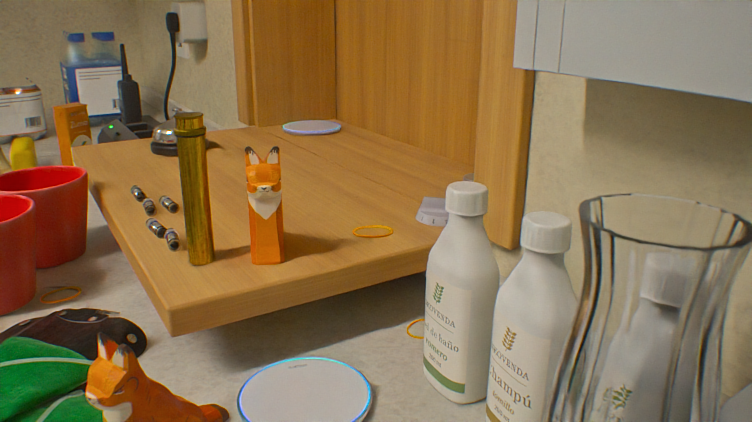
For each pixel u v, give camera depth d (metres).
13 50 1.594
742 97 0.286
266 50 1.023
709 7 0.292
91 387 0.348
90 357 0.472
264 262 0.512
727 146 0.372
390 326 0.560
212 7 1.162
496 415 0.405
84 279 0.647
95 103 1.388
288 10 1.023
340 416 0.426
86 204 0.694
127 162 0.830
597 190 0.464
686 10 0.303
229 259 0.523
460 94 0.824
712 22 0.292
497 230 0.549
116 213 0.633
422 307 0.595
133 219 0.616
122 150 0.895
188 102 1.422
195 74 1.334
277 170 0.493
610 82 0.437
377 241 0.564
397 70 0.943
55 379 0.428
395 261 0.541
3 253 0.544
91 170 0.791
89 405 0.415
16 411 0.392
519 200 0.528
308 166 0.813
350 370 0.479
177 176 0.765
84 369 0.446
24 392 0.408
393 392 0.465
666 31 0.314
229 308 0.466
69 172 0.719
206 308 0.456
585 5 0.355
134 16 1.731
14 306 0.573
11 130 1.240
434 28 0.848
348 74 1.074
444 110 0.860
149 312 0.580
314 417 0.425
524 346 0.367
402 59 0.926
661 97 0.405
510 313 0.377
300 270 0.503
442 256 0.434
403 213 0.638
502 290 0.388
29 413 0.401
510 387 0.386
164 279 0.485
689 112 0.389
